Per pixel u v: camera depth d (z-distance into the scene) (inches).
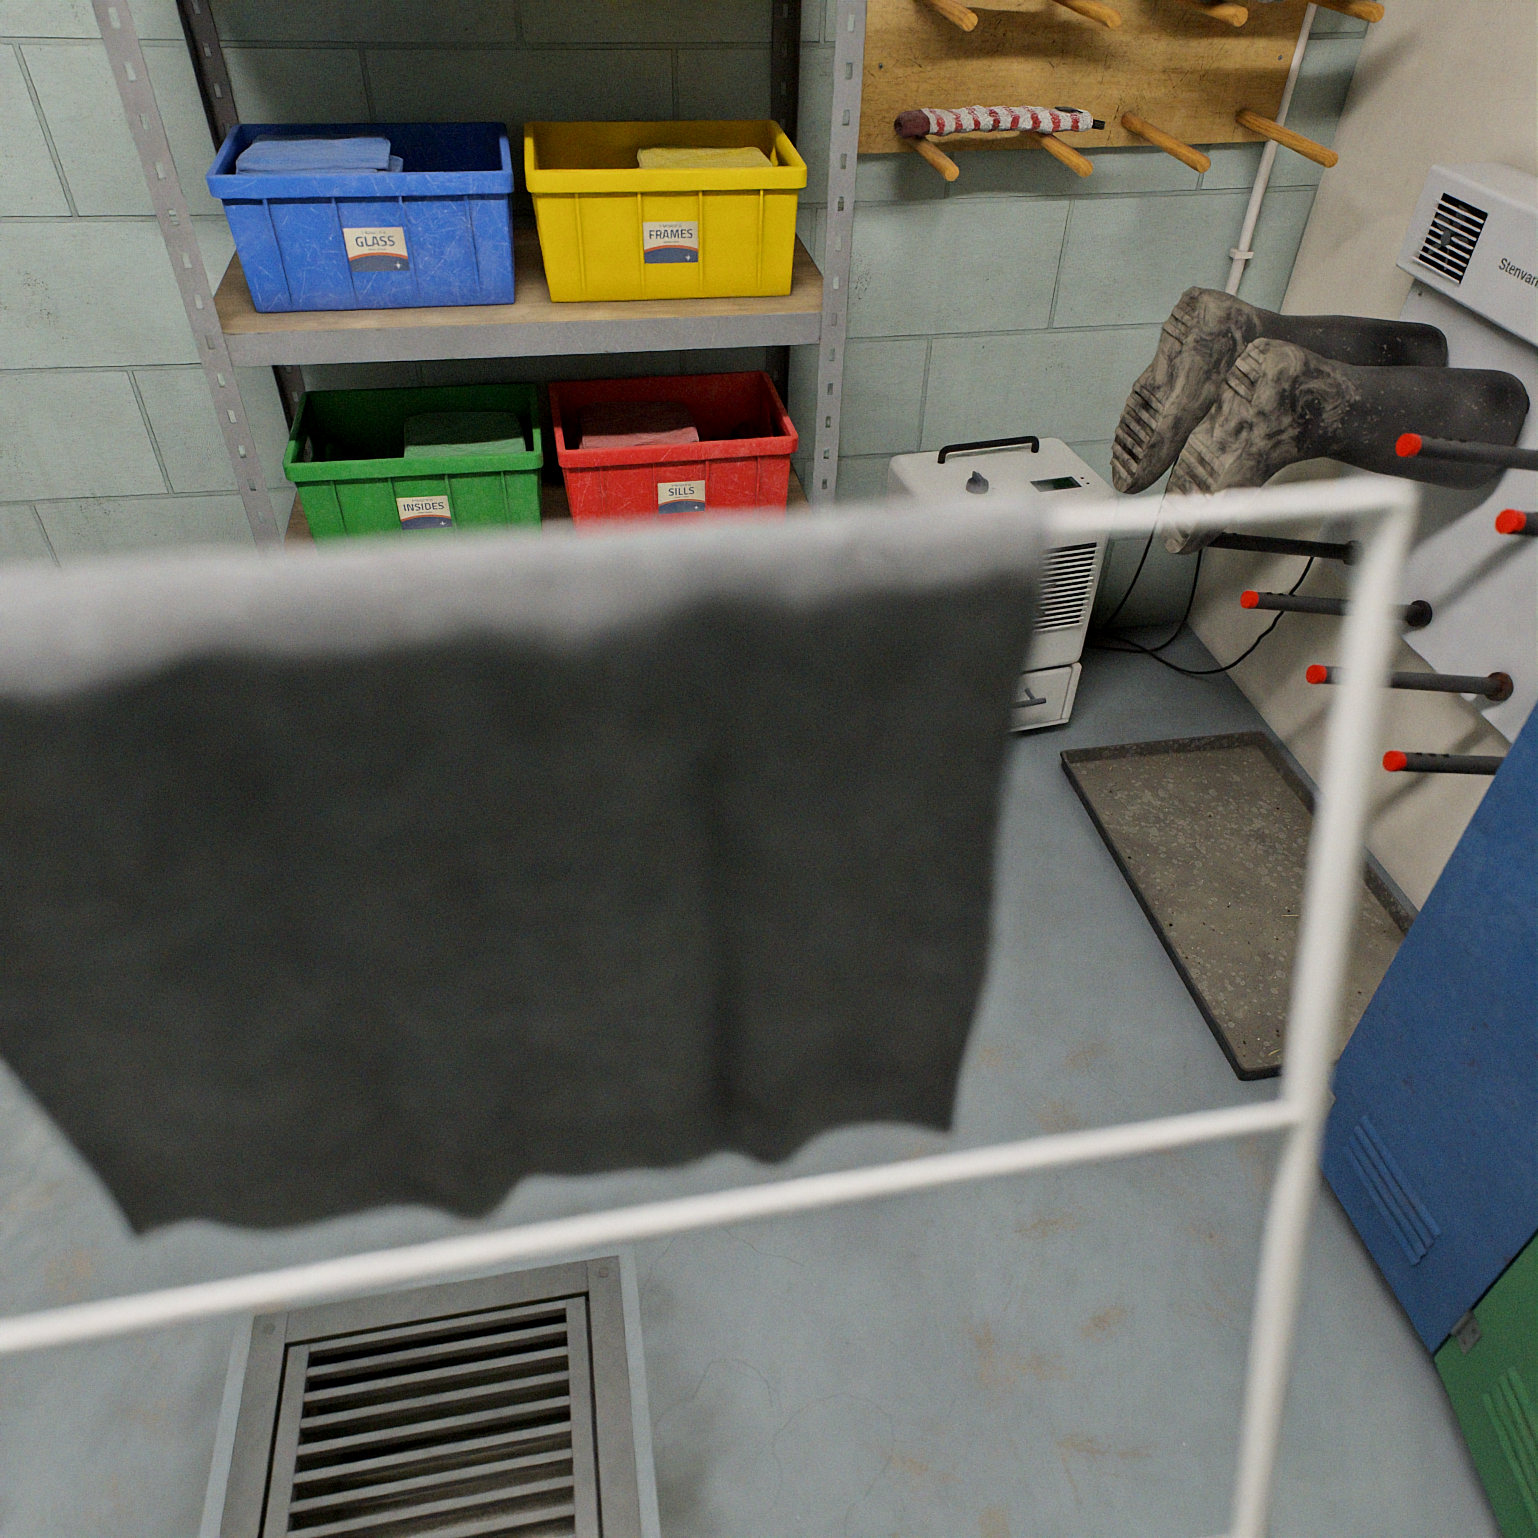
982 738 16.42
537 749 14.76
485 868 16.12
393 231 61.63
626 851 15.70
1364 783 17.17
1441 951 52.30
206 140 69.95
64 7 65.10
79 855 14.03
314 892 15.99
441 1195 20.36
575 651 13.93
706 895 17.42
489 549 13.54
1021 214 80.81
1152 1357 57.41
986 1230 62.01
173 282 74.38
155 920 14.78
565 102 71.83
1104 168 79.89
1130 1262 60.94
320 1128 19.08
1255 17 75.03
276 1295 16.66
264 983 16.48
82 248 72.40
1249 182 82.27
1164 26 74.39
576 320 63.86
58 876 14.28
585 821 15.33
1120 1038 71.50
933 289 82.99
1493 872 48.85
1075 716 95.46
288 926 16.20
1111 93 76.27
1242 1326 58.66
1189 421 67.53
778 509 76.03
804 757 15.78
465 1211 20.35
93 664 12.81
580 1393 55.52
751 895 17.44
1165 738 93.58
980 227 80.87
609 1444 53.84
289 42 67.68
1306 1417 55.61
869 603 14.50
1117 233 82.83
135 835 14.01
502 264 63.74
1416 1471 54.07
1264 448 61.13
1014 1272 60.36
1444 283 66.72
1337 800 17.33
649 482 72.97
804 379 85.47
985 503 14.50
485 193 60.91
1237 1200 63.71
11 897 14.71
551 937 16.78
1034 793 88.23
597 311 64.91
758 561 14.03
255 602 13.09
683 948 17.43
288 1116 18.48
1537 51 65.00
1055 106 76.14
